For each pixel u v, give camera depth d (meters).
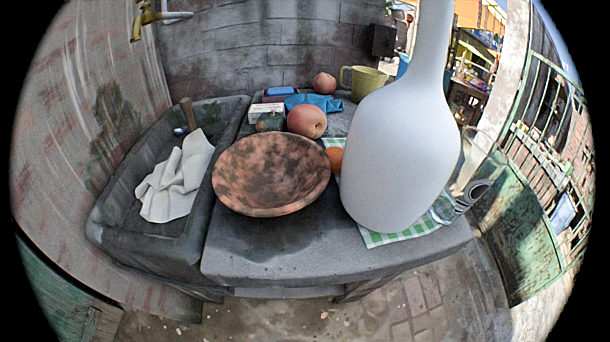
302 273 0.207
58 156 0.131
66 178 0.159
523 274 0.431
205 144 0.544
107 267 0.250
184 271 0.230
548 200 0.344
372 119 0.167
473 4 1.026
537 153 0.485
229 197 0.226
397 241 0.234
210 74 0.586
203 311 0.715
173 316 0.472
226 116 0.640
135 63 0.354
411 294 0.792
